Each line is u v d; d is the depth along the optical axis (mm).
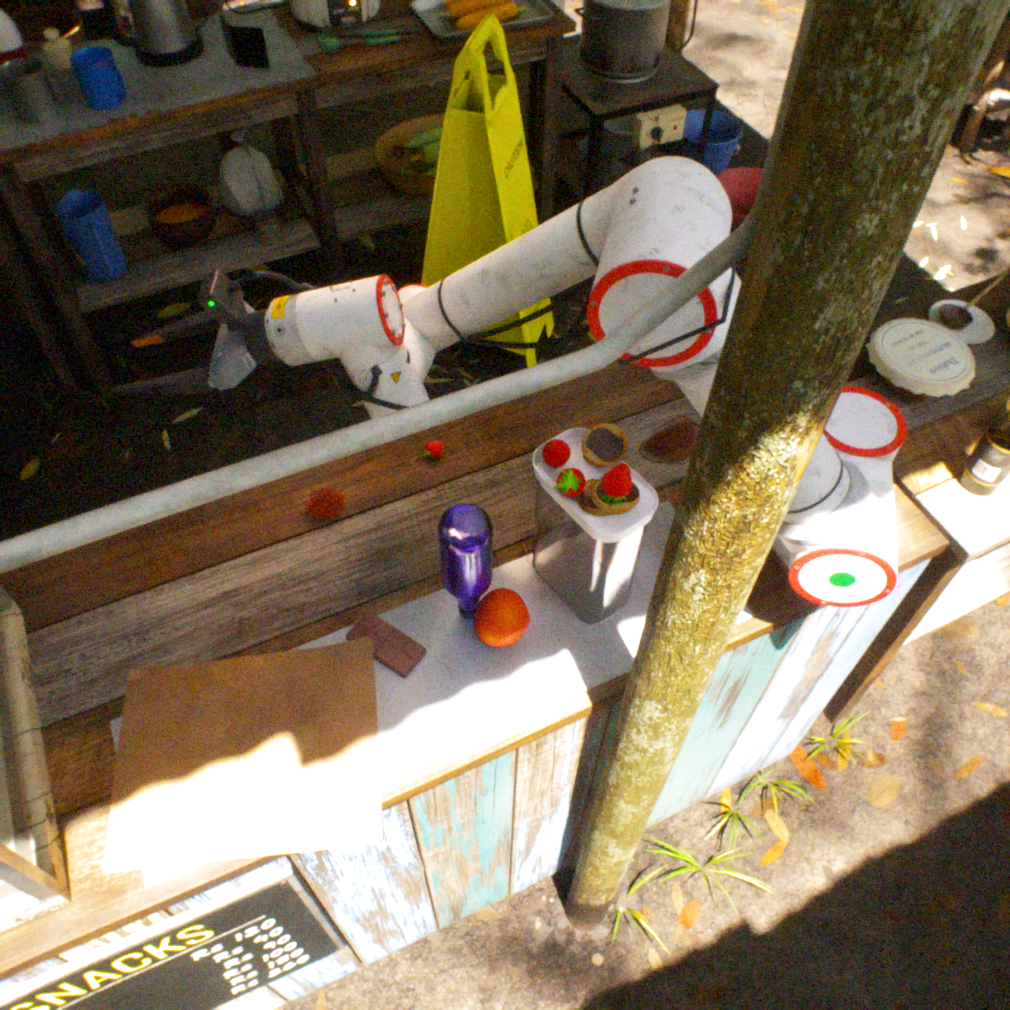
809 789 1874
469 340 1054
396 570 1190
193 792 997
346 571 1189
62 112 2067
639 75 2740
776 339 484
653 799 1089
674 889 1746
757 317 487
